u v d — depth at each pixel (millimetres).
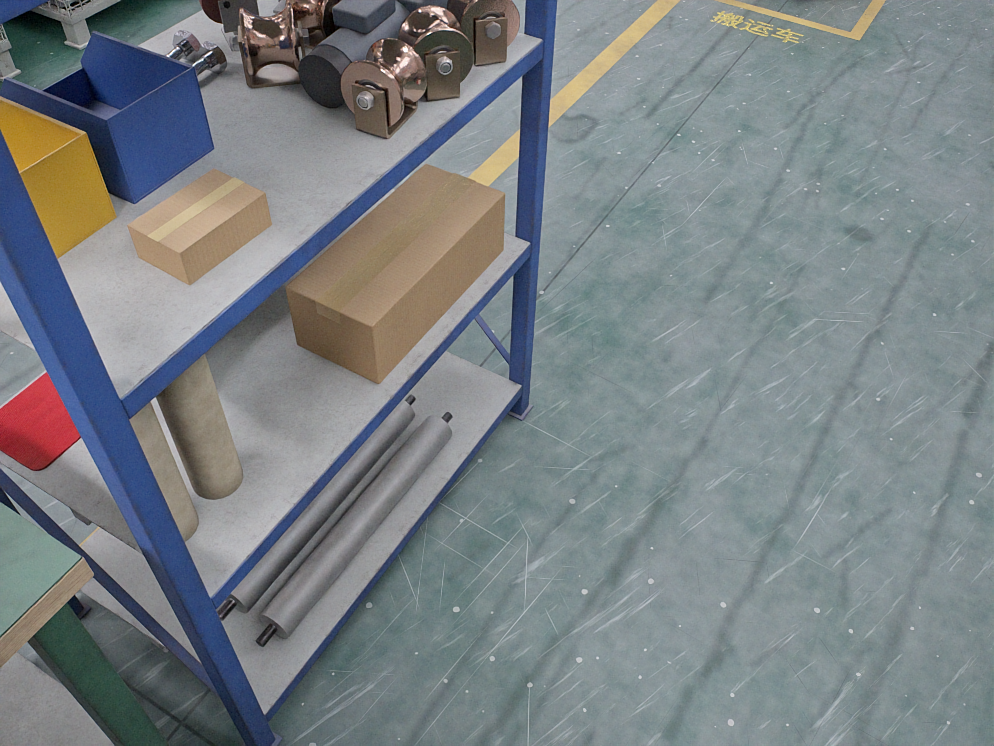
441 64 1265
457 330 1632
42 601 918
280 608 1631
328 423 1461
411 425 2013
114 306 1018
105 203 1102
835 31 3585
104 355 967
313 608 1706
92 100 1303
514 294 1909
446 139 1312
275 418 1466
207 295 1034
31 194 1003
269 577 1697
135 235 1043
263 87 1344
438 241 1560
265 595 1722
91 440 936
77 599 1786
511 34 1380
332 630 1681
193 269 1037
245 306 1050
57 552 949
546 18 1437
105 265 1065
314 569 1687
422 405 2053
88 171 1060
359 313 1435
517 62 1414
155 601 1708
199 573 1271
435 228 1584
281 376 1528
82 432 935
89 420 899
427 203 1631
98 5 3345
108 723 1177
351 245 1548
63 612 1008
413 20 1294
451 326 1618
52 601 932
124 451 962
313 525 1775
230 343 1578
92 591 1718
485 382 2105
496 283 1706
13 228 729
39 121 1070
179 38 1364
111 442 938
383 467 1933
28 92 1104
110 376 947
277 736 1654
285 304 1647
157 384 968
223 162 1211
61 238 1064
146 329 995
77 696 1136
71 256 1075
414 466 1867
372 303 1451
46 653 1016
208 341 1015
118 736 1211
